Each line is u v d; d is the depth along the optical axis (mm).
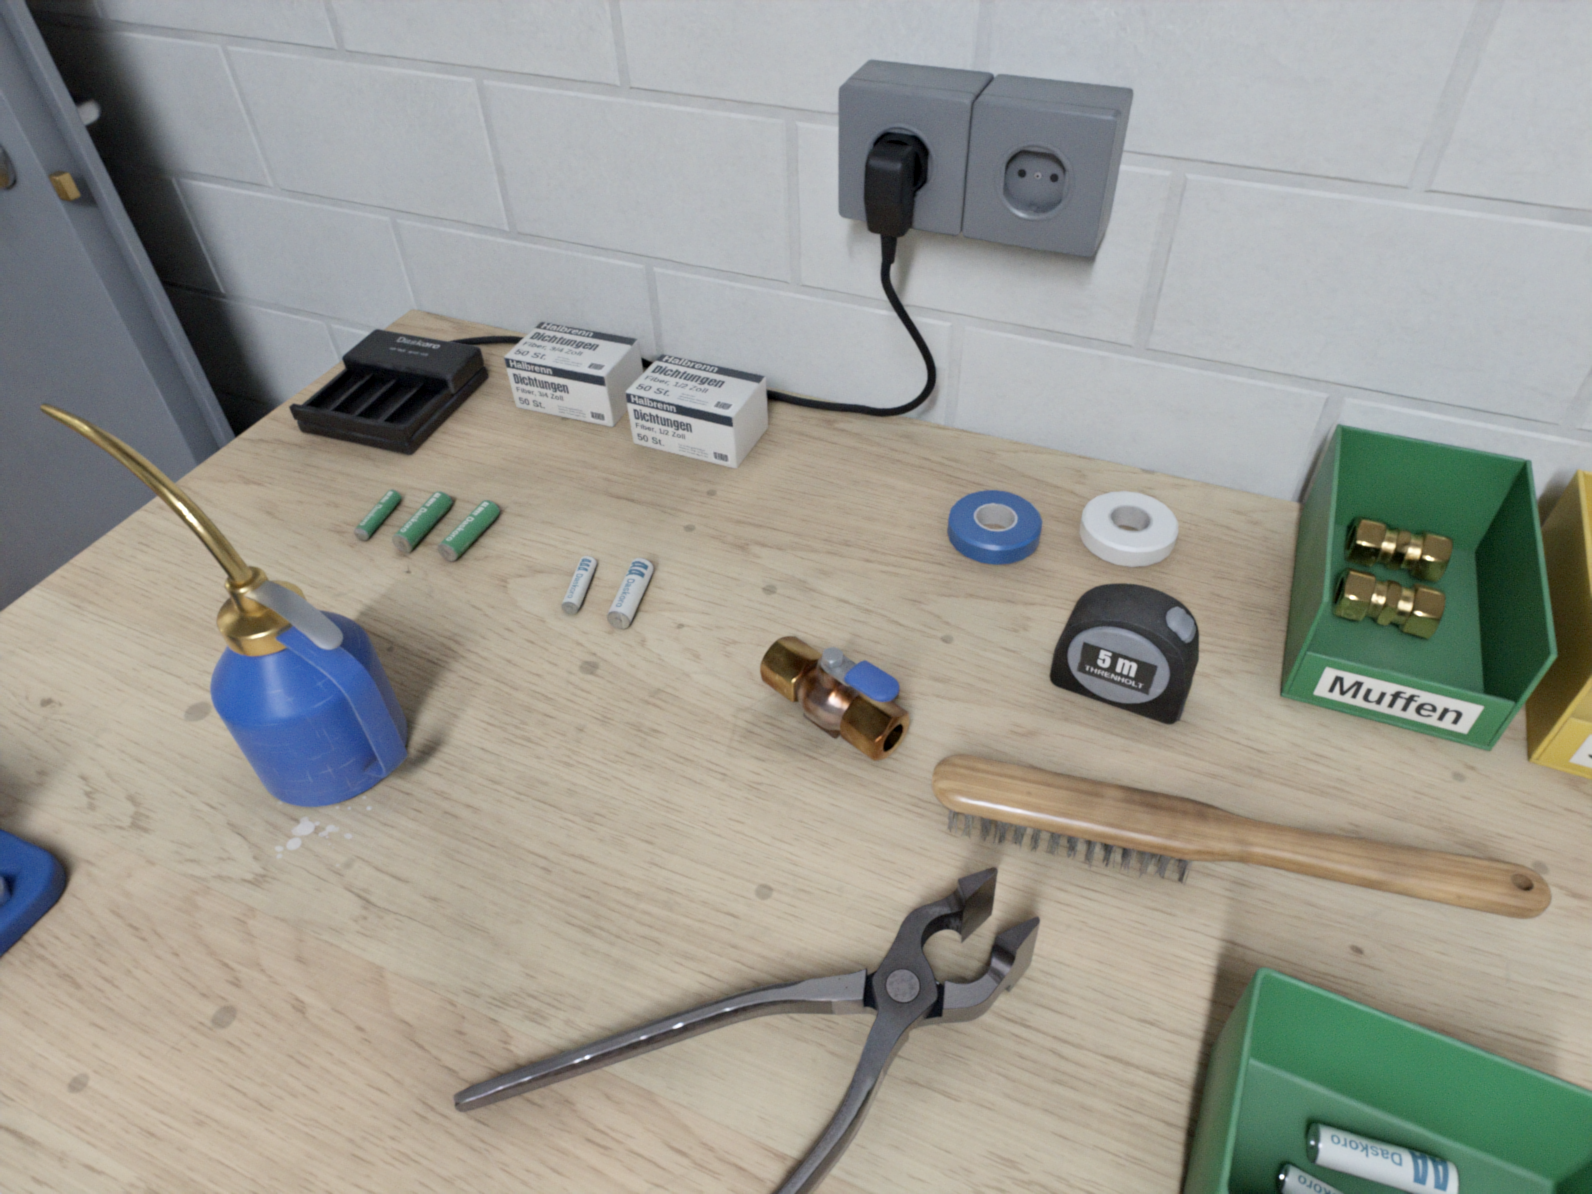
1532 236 567
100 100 947
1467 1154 413
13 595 1501
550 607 653
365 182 882
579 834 534
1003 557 662
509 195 830
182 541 709
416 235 899
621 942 491
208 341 1121
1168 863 511
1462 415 645
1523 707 575
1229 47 567
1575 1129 379
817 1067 447
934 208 643
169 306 916
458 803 550
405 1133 433
